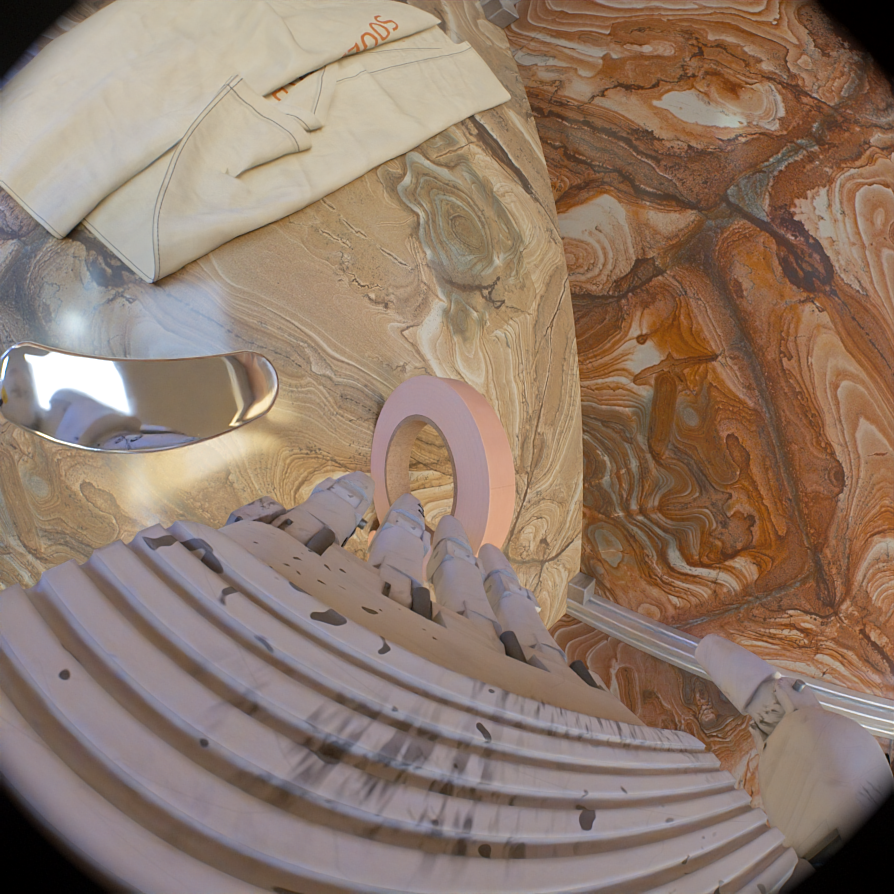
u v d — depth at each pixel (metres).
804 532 0.225
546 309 0.370
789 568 0.242
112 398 0.061
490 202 0.295
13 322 0.080
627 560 0.448
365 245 0.228
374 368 0.251
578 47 0.214
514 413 0.358
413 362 0.272
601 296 0.366
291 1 0.109
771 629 0.261
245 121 0.131
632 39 0.164
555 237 0.367
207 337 0.173
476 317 0.306
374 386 0.254
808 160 0.114
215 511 0.190
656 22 0.130
